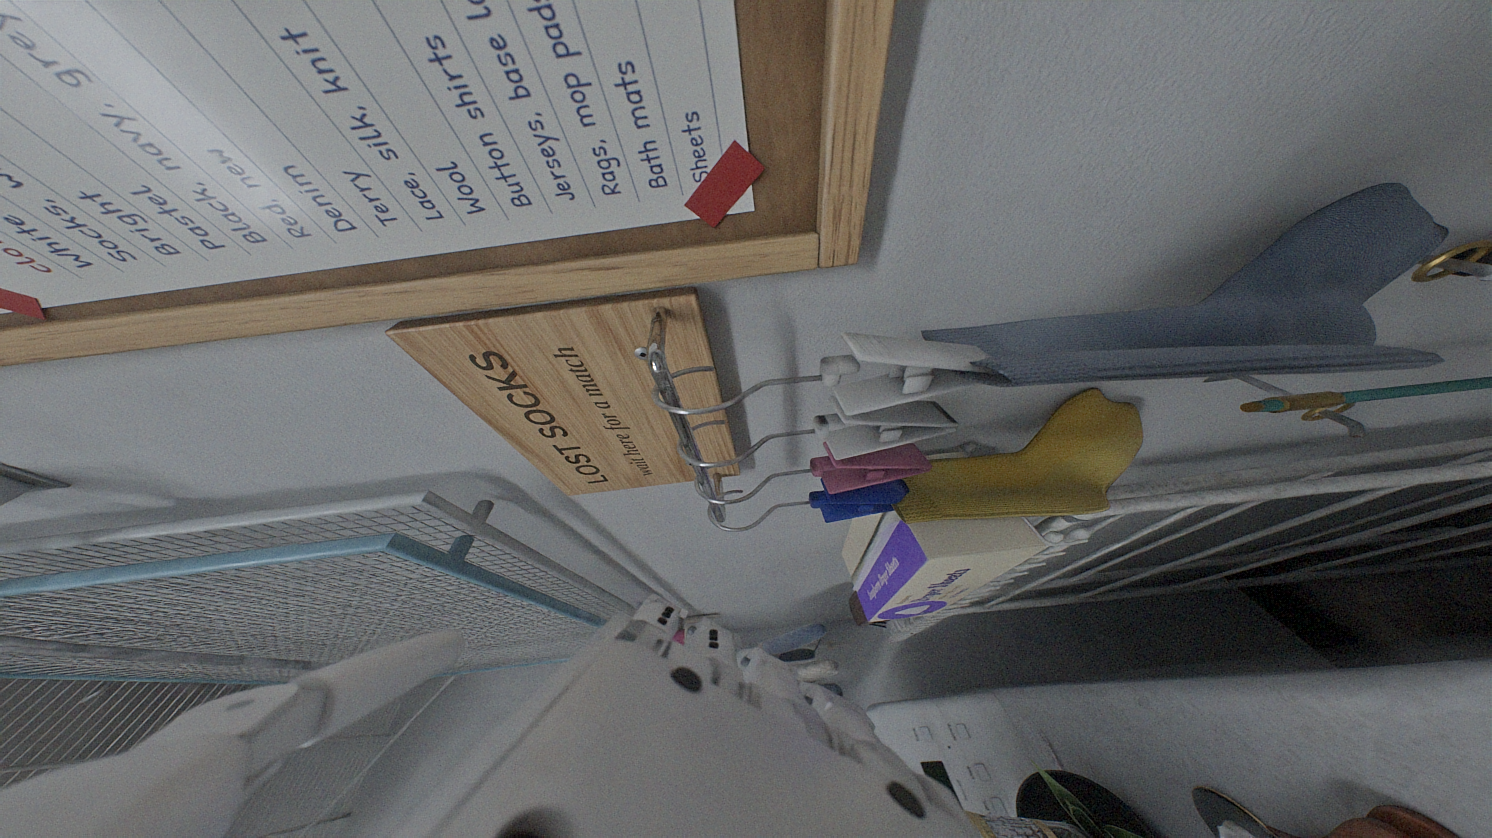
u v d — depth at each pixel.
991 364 0.112
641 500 0.312
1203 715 0.279
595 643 0.067
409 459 0.237
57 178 0.104
